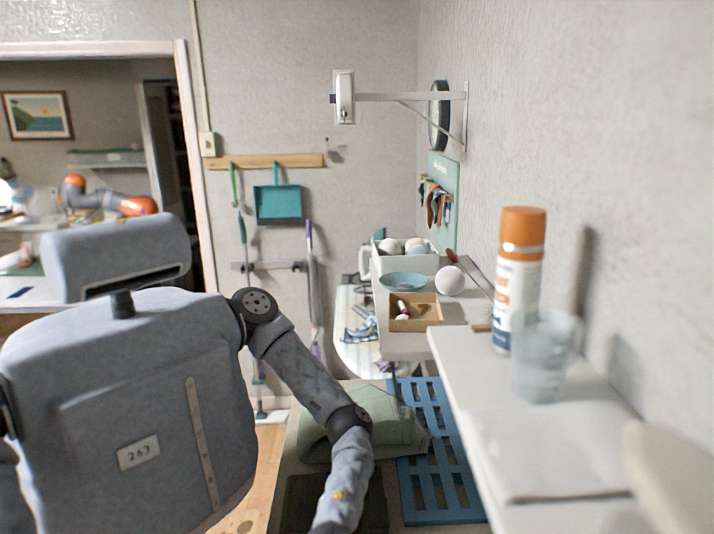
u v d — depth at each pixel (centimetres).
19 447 77.5
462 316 100.4
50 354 73.5
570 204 74.2
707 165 45.4
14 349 76.0
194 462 88.6
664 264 52.1
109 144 460.1
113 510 79.9
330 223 259.7
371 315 192.9
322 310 276.0
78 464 74.6
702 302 46.6
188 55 230.8
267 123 242.0
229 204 254.6
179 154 423.7
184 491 87.0
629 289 58.9
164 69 383.8
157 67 383.2
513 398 61.4
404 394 144.0
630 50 57.2
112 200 302.7
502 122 106.3
